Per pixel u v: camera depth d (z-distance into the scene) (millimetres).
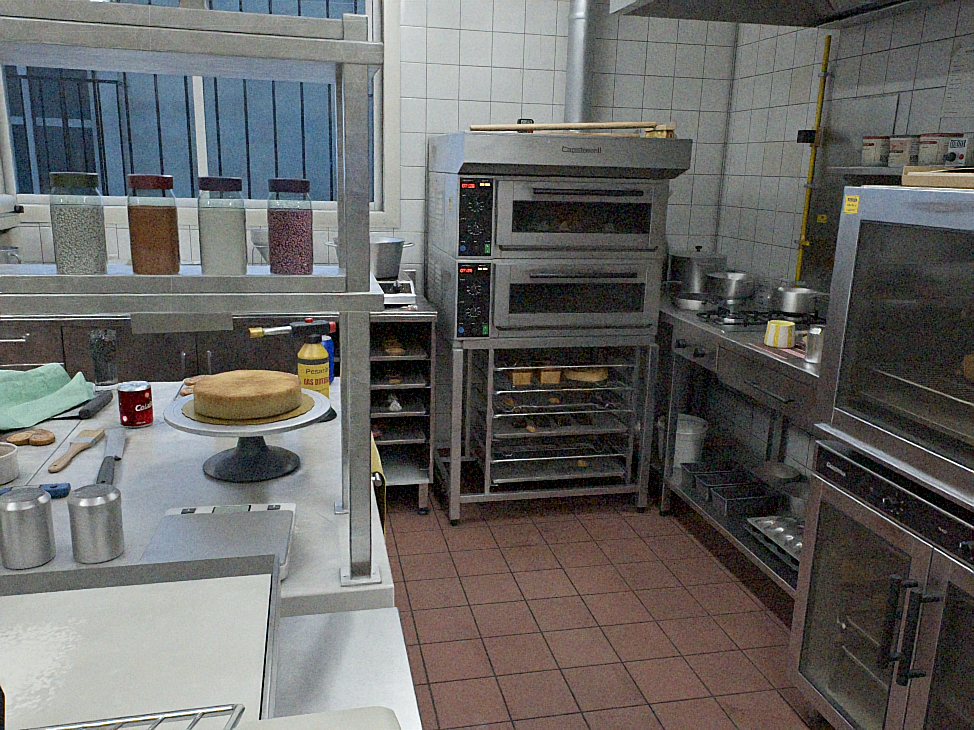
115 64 1060
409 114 3660
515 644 2556
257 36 931
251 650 737
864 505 1925
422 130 3689
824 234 3270
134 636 755
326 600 1103
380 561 1188
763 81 3690
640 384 4238
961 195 1603
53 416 1787
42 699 666
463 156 2890
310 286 1011
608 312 3284
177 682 690
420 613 2716
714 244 4138
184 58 967
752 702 2316
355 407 1065
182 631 764
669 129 3019
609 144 2983
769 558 2769
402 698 887
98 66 1093
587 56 3494
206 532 1198
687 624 2699
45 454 1574
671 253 3910
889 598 1764
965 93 2579
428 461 3448
